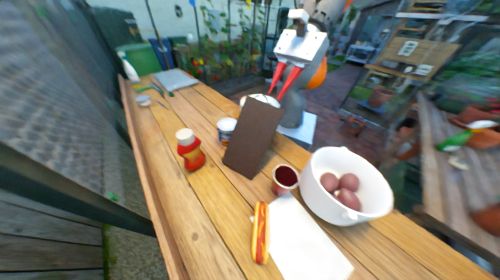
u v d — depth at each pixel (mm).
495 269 769
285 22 6911
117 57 2228
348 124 1968
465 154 661
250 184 453
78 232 752
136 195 1205
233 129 506
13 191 143
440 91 1148
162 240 274
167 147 574
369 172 345
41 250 536
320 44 287
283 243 325
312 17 288
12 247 453
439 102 1056
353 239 327
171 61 3784
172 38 3448
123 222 302
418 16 1247
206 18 4200
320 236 334
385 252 303
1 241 433
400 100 2889
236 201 409
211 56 4562
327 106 2569
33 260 491
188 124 701
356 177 362
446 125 864
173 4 3451
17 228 497
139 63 1563
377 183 320
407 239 321
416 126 942
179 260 277
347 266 286
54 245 595
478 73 1221
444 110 1039
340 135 1911
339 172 432
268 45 6118
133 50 1462
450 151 683
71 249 661
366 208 324
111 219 273
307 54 305
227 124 535
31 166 157
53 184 174
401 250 304
